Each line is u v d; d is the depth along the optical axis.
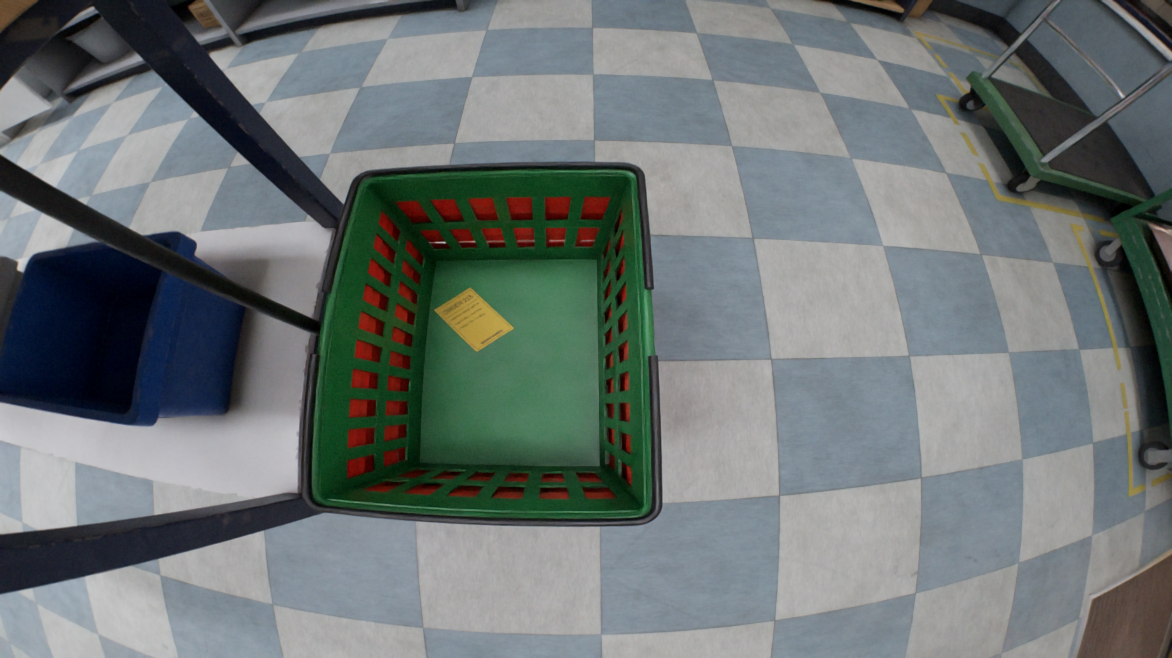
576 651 0.623
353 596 0.637
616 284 0.543
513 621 0.639
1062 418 0.772
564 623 0.642
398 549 0.673
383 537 0.679
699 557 0.686
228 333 0.569
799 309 0.832
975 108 1.048
